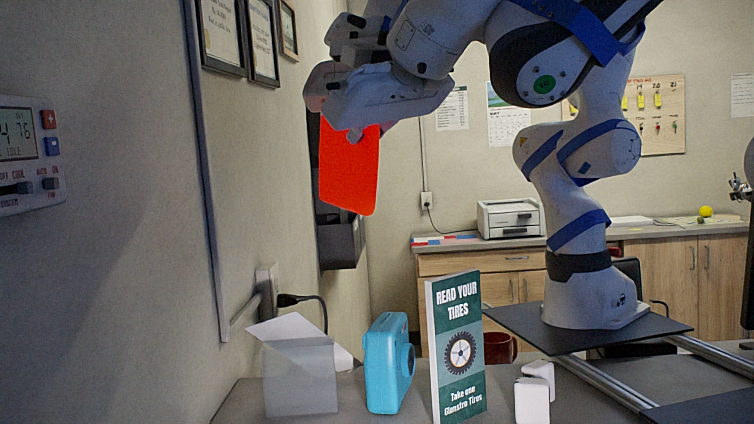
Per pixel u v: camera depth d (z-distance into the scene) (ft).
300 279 5.909
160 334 2.648
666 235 11.902
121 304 2.318
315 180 7.031
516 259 12.167
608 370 3.407
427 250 12.163
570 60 2.093
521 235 12.245
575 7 2.027
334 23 3.170
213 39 3.607
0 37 1.714
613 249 4.024
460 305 2.892
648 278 12.081
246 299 4.011
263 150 4.759
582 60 2.108
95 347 2.110
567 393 3.165
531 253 12.137
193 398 2.974
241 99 4.218
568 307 3.872
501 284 12.235
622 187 13.485
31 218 1.803
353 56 2.565
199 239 3.211
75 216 2.041
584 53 2.093
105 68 2.315
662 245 11.981
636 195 13.494
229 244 3.725
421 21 2.311
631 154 3.565
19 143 1.628
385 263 13.964
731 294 12.046
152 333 2.569
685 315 12.145
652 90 13.120
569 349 3.523
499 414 2.996
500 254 12.168
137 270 2.471
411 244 12.533
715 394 2.834
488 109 13.391
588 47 2.055
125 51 2.493
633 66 13.129
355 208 2.928
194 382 3.002
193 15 3.211
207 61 3.389
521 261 12.167
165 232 2.777
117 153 2.368
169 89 2.936
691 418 2.633
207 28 3.508
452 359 2.884
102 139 2.258
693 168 13.357
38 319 1.803
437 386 2.841
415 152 13.595
